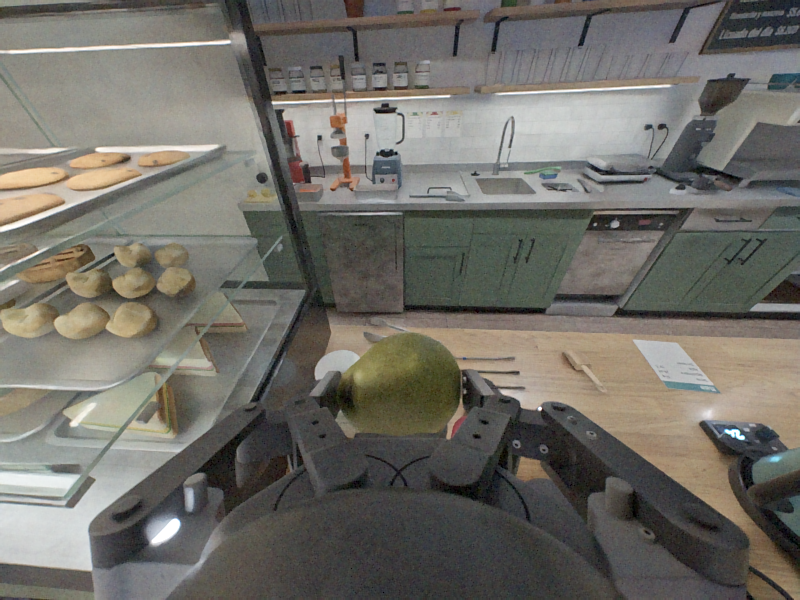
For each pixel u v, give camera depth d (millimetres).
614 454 77
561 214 1564
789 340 718
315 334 639
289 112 1867
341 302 2088
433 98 1756
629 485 66
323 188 1835
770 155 1577
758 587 390
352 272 1898
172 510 68
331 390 138
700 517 56
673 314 2033
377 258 1809
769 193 1472
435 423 135
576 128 1801
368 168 2046
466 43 1589
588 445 81
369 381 131
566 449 99
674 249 1648
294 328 536
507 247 1731
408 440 88
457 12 1352
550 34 1541
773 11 1426
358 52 1650
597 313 2057
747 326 1940
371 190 1571
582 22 1503
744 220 1472
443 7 1397
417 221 1658
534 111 1760
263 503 65
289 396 508
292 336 521
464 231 1676
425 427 134
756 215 1491
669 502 61
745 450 486
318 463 65
